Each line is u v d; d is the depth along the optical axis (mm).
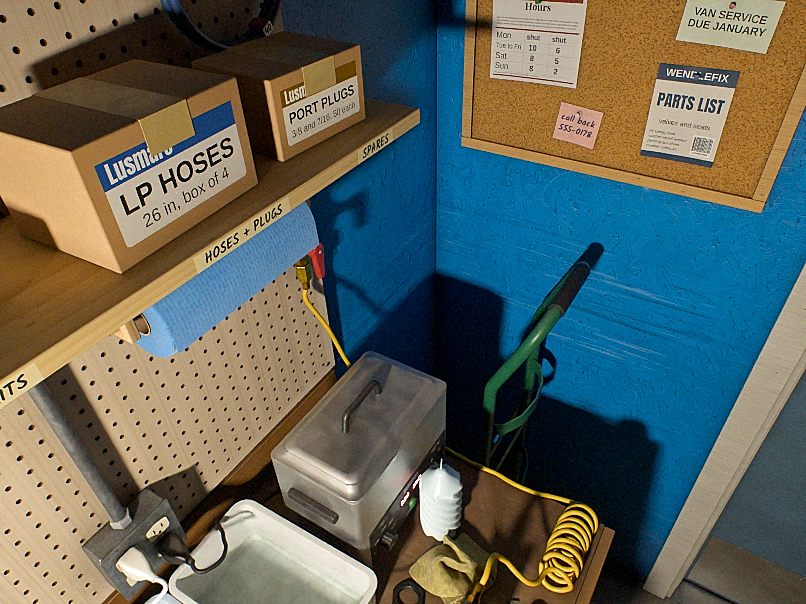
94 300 438
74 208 437
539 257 1310
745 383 1191
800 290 1027
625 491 1596
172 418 817
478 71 1128
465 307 1527
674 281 1165
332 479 816
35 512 673
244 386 934
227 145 523
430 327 1606
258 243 639
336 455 836
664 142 1015
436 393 941
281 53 624
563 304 1003
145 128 443
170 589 820
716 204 1038
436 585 891
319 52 623
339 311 1163
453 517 947
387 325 1371
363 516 823
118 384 720
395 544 972
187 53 657
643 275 1195
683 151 1007
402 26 1036
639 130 1028
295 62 598
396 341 1443
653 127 1010
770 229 1013
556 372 1482
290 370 1032
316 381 1122
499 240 1343
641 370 1334
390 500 896
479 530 987
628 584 1790
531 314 1418
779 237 1012
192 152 490
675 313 1205
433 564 901
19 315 427
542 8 999
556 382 1502
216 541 893
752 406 1211
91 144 409
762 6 837
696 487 1423
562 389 1505
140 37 599
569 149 1118
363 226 1139
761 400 1192
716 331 1178
